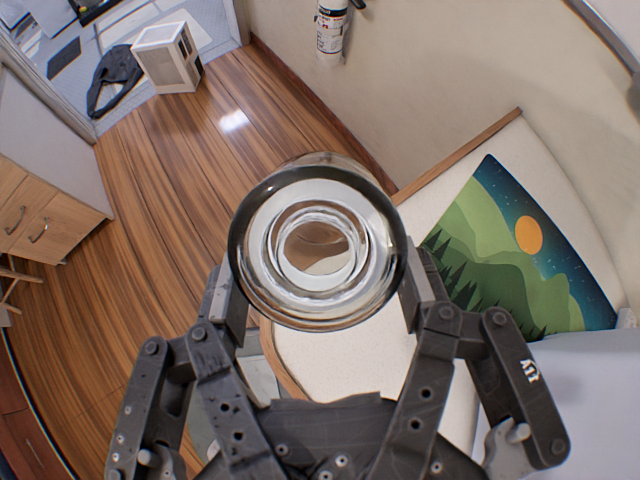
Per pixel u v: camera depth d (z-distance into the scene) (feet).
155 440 0.214
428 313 0.293
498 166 1.385
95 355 3.148
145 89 4.187
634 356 0.381
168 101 4.130
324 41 2.386
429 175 1.316
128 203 3.698
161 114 4.065
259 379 2.374
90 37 4.631
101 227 3.589
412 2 1.591
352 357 1.140
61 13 4.254
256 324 3.448
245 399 0.224
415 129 2.645
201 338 0.282
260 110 4.135
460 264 1.249
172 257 3.587
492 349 0.253
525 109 1.453
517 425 0.186
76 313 3.259
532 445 0.167
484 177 1.362
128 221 3.638
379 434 0.206
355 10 2.115
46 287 3.286
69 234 2.978
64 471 2.251
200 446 2.188
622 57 0.636
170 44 3.077
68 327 3.190
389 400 0.234
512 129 1.464
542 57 1.103
